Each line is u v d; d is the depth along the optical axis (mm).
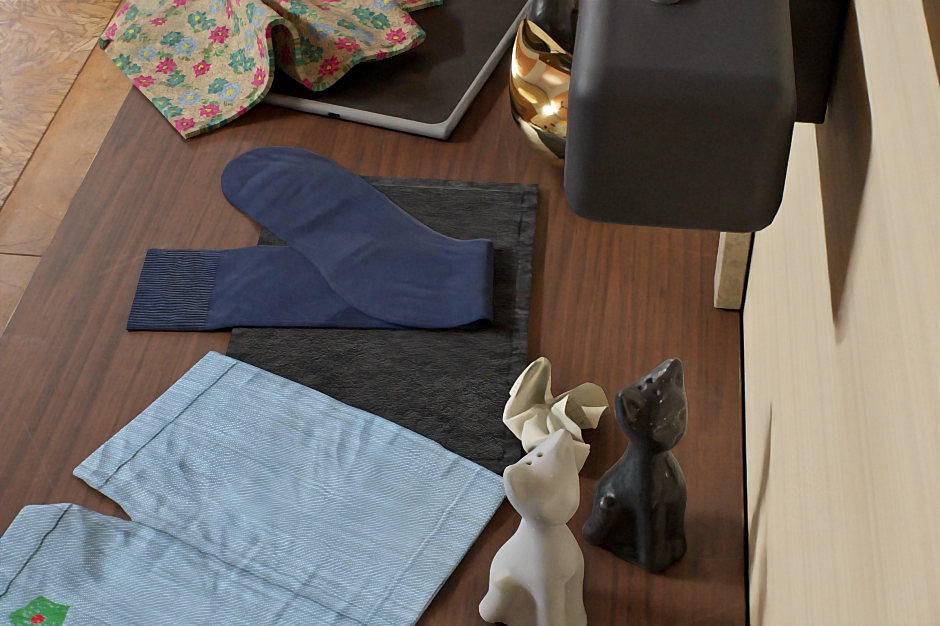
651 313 956
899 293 452
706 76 521
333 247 990
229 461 849
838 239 582
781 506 691
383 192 1042
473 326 937
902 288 448
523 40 1071
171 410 881
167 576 791
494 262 986
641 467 770
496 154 1084
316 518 823
